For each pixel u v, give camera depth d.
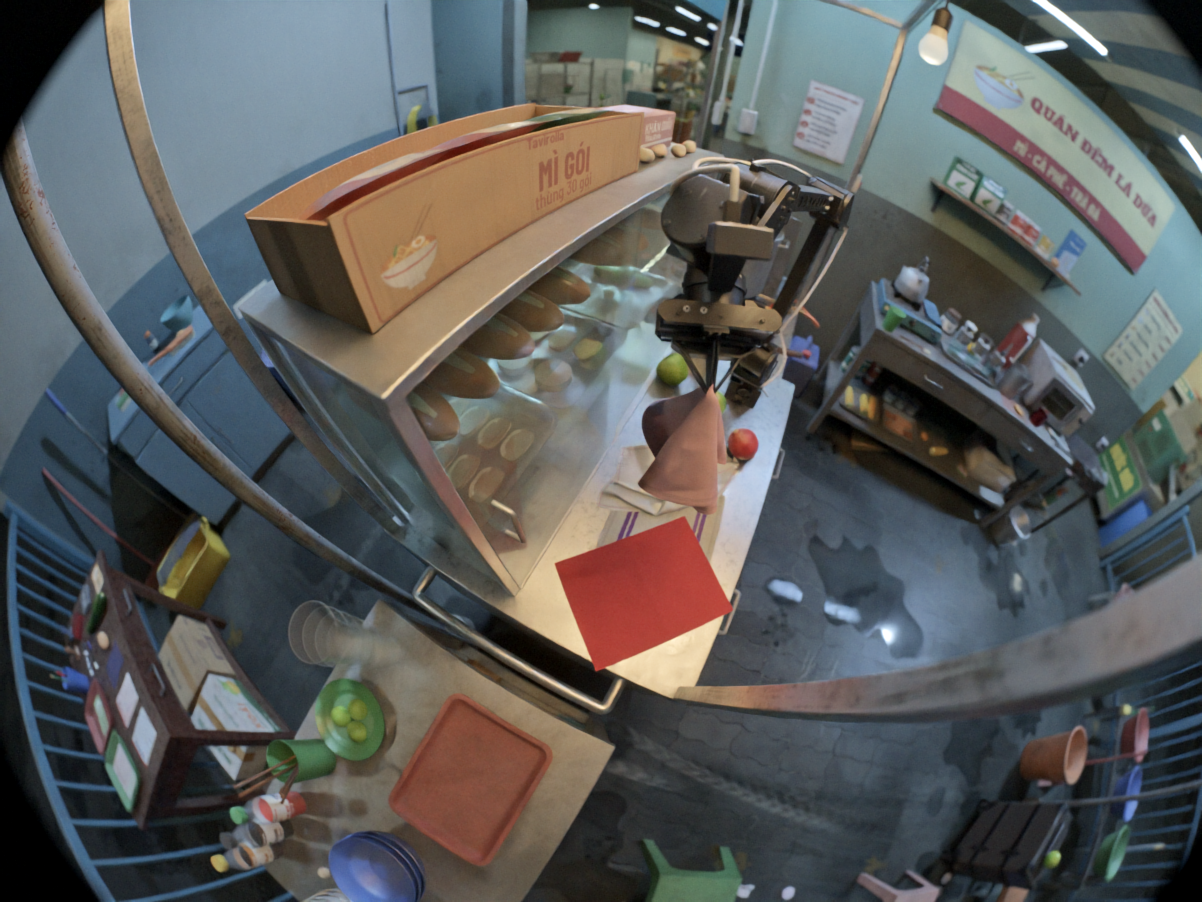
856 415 1.848
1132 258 0.567
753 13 0.878
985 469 1.623
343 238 0.172
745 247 0.229
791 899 0.734
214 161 0.732
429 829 0.418
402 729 0.534
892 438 1.790
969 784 0.922
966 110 0.754
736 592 0.790
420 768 0.494
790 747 1.135
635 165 0.460
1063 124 0.466
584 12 3.485
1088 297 0.902
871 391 1.977
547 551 0.714
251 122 0.778
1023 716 1.072
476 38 1.267
